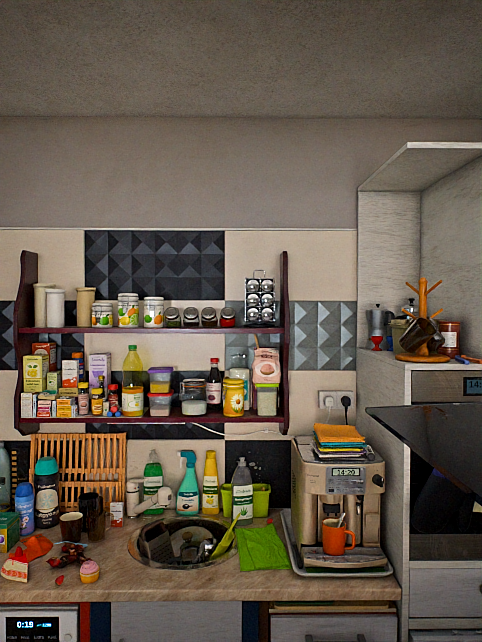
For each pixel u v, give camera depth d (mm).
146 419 1899
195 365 2097
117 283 2086
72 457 2101
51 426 2096
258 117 2081
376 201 2064
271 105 1957
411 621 1530
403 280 2075
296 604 1569
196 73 1686
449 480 1447
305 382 2104
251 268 2089
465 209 1669
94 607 1535
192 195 2086
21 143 2072
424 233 2025
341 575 1568
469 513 1465
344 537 1620
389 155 2092
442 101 1915
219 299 2097
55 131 2073
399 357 1586
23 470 2059
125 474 2106
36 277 2057
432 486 1453
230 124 2080
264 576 1592
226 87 1795
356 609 1562
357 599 1523
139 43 1492
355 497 1676
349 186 2093
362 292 2074
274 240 2087
